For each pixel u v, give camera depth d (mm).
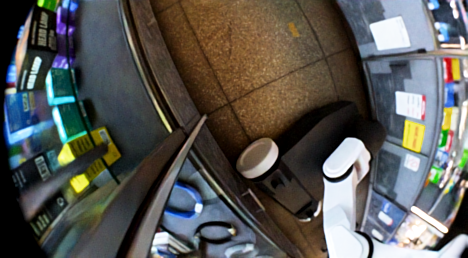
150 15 362
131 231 60
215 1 520
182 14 501
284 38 631
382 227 875
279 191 541
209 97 615
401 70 453
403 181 611
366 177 1055
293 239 993
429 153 364
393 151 689
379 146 454
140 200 91
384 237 824
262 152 582
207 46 566
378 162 881
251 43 605
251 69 630
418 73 350
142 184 106
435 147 316
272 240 462
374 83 693
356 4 461
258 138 703
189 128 349
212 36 560
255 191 766
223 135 662
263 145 625
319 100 740
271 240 448
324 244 1221
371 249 173
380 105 715
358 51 659
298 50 659
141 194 97
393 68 501
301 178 607
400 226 611
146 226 72
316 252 1245
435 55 200
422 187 417
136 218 75
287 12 604
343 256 199
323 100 747
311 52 676
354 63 757
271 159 526
